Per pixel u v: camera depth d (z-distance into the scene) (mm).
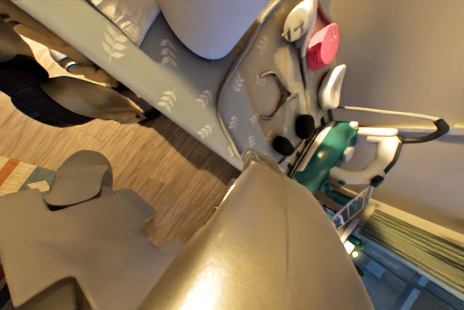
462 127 284
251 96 178
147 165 918
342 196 693
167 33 110
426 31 220
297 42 176
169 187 1066
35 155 634
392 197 706
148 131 847
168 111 133
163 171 993
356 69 326
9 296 773
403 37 240
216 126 166
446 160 372
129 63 105
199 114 149
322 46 184
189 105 140
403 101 320
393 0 215
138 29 99
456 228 588
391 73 291
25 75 186
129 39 100
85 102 232
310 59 204
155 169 956
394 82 301
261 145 224
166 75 120
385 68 291
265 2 72
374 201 864
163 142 919
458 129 291
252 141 209
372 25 251
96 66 494
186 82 131
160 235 1190
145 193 981
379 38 259
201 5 71
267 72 172
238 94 166
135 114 473
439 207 545
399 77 288
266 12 142
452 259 558
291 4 160
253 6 71
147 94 119
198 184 1209
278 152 242
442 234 633
